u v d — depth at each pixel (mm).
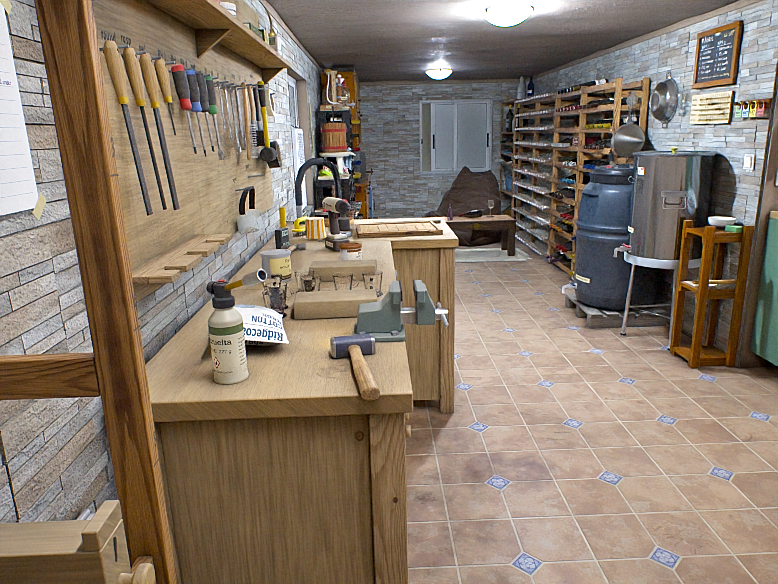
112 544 540
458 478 2332
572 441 2586
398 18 3488
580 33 4170
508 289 5085
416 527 2049
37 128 911
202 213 1626
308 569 1208
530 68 6569
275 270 1902
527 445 2563
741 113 3217
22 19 877
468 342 3833
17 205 841
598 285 4034
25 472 847
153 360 1271
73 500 979
